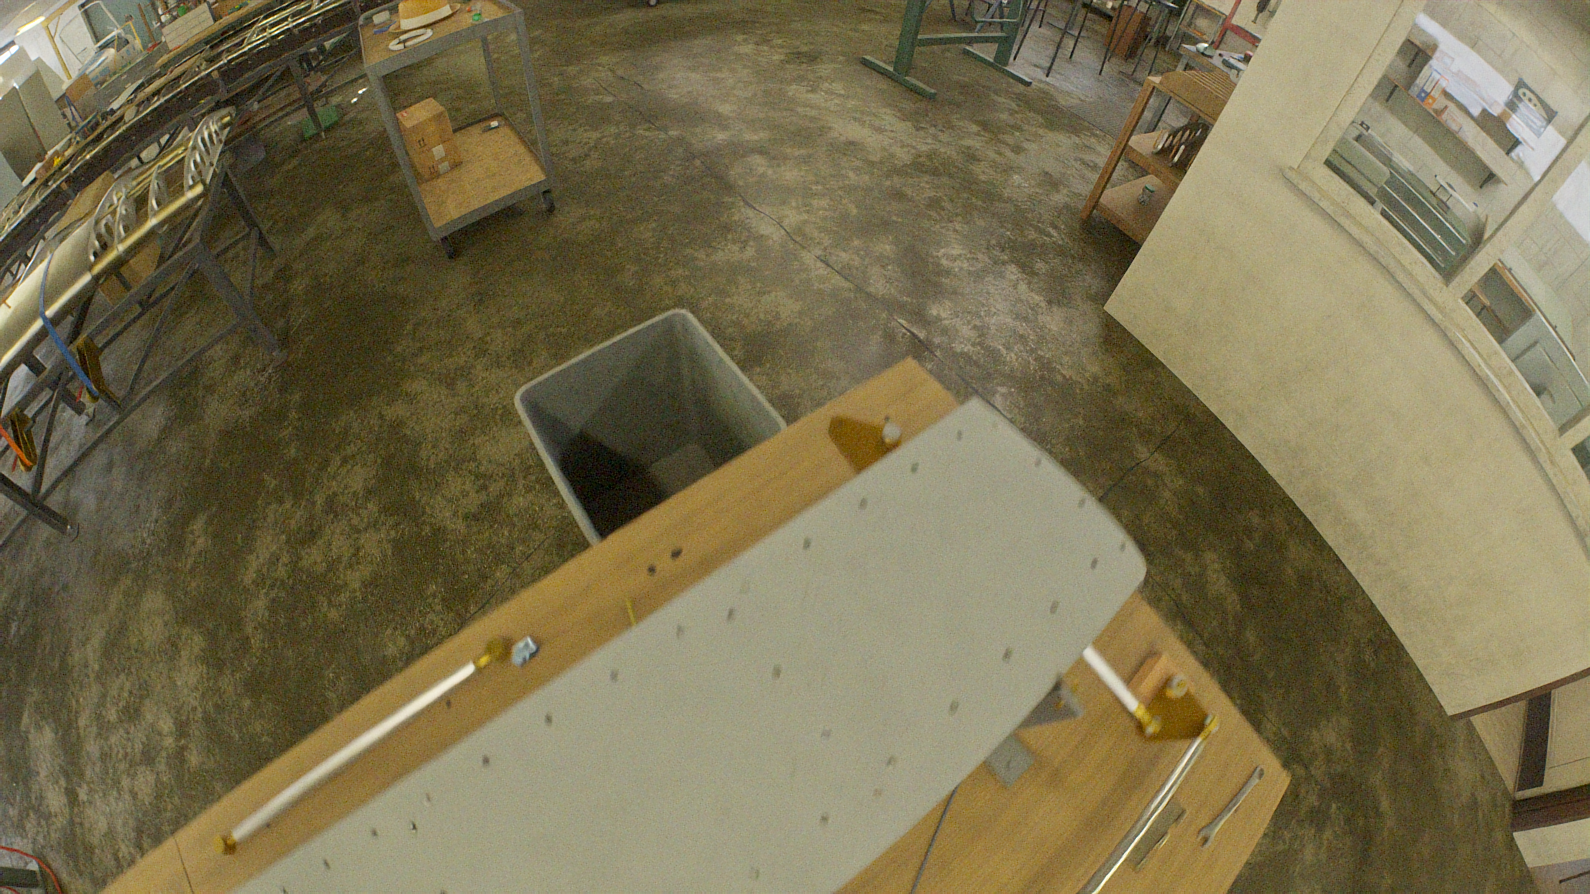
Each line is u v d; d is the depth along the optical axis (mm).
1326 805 1210
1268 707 1369
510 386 1573
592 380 1116
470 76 2727
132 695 802
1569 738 1038
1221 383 1860
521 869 282
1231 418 1892
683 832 313
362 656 1107
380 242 1844
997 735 378
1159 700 509
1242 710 1359
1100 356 1988
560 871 286
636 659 378
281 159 2187
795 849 317
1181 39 5549
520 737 335
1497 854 1056
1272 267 1472
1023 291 2105
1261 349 1653
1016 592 429
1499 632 1135
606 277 1850
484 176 1863
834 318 1876
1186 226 1658
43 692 613
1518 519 1000
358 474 1345
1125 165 2975
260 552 1157
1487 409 1011
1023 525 462
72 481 1007
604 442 1287
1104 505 1651
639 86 2680
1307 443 1652
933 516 463
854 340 1837
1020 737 525
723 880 300
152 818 660
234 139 1907
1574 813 802
